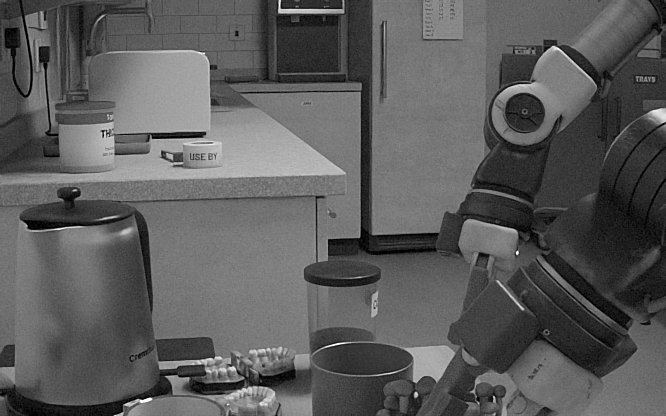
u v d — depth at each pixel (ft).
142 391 2.980
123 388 2.916
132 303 2.946
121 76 6.664
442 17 15.260
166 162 5.502
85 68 9.657
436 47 15.383
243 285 5.097
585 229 1.544
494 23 17.706
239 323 5.132
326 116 15.466
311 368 2.911
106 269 2.865
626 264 1.474
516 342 1.514
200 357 4.582
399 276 14.706
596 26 2.728
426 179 15.760
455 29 15.331
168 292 5.030
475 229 2.588
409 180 15.710
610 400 9.488
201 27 16.742
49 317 2.829
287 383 3.405
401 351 3.032
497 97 2.677
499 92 2.690
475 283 2.564
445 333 11.830
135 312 2.958
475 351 1.521
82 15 11.276
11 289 4.873
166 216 4.955
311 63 16.176
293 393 3.307
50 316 2.829
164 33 16.643
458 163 15.809
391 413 2.615
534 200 2.688
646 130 1.513
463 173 15.857
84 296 2.836
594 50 2.699
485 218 2.609
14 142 6.140
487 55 17.795
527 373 1.511
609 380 10.065
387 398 2.648
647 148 1.494
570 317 1.496
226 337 5.133
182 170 5.159
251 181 4.968
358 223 15.891
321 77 15.696
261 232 5.062
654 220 1.469
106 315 2.871
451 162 15.784
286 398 3.259
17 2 6.112
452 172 15.819
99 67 6.624
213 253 5.036
